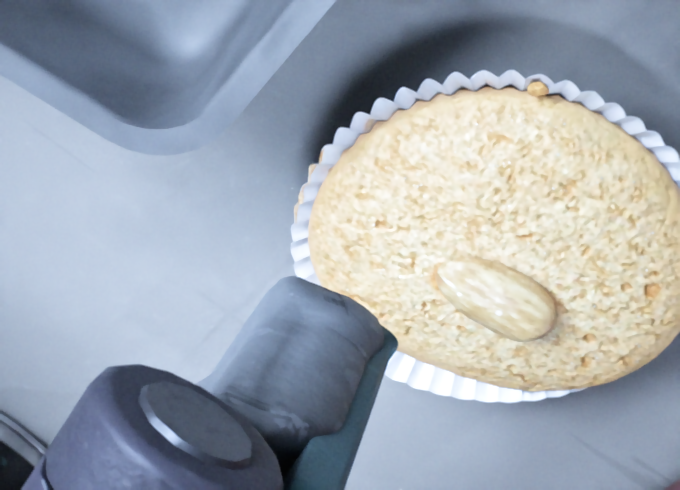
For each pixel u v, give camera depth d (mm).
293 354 126
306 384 120
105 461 96
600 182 250
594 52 256
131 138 239
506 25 255
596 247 257
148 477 95
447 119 249
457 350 276
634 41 254
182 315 301
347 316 138
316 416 115
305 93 267
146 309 301
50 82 234
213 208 284
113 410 97
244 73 230
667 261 259
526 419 309
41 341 309
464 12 254
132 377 102
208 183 280
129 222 288
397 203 256
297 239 268
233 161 277
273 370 121
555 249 257
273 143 274
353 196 258
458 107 249
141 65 250
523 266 260
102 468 96
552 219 254
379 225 260
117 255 293
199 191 282
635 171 250
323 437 115
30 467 318
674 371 298
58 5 247
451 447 314
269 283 294
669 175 254
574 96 246
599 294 263
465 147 249
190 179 280
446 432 313
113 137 240
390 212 258
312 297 139
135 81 246
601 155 249
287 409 114
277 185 279
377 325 142
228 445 100
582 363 275
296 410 114
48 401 319
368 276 267
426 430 311
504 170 250
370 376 133
